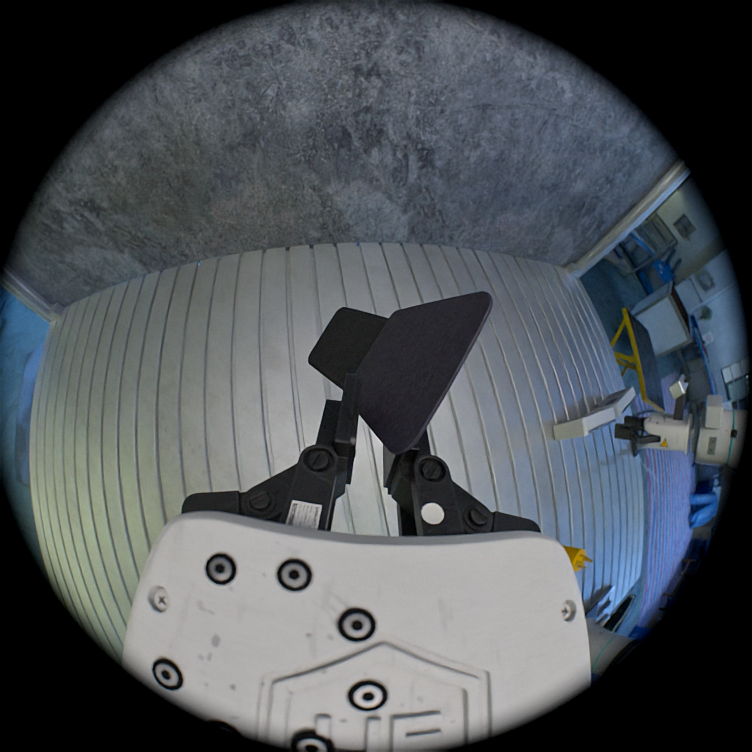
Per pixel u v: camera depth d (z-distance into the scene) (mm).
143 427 342
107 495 278
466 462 425
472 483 412
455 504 64
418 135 301
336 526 356
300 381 424
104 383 346
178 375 386
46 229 159
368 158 342
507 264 634
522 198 438
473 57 143
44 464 235
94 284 369
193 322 423
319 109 235
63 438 279
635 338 1070
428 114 259
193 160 249
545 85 155
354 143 308
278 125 247
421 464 77
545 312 597
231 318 439
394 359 118
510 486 420
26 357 837
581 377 549
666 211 1966
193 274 457
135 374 367
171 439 349
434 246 592
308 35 109
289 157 310
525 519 66
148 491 308
